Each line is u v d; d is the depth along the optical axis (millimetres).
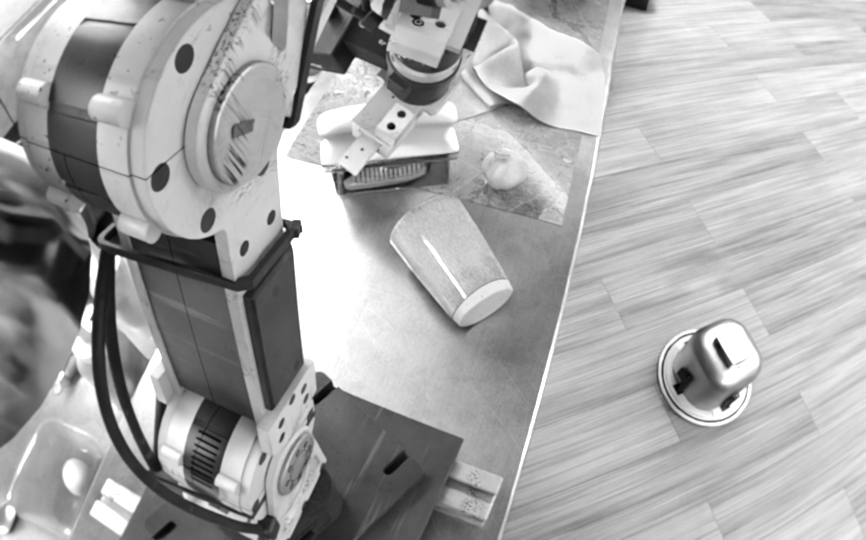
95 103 151
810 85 2374
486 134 753
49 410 709
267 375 282
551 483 1503
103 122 153
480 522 500
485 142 746
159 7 160
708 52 2440
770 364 1665
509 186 683
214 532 453
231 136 180
